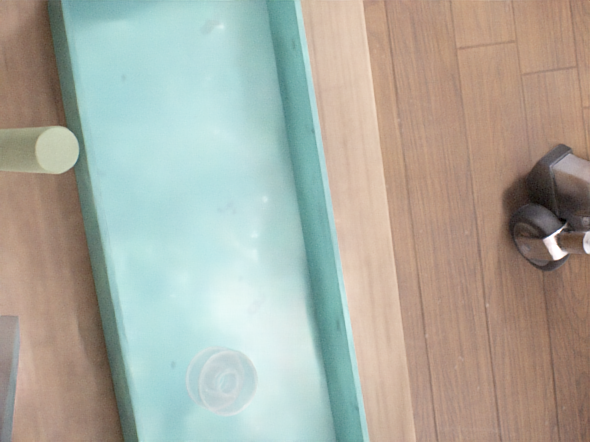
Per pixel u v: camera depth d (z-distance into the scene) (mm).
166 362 419
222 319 429
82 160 395
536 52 1493
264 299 436
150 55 415
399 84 1405
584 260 1532
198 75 423
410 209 1414
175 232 420
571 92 1519
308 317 444
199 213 424
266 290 436
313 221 436
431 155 1426
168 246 419
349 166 455
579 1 1524
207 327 426
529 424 1497
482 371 1463
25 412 400
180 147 421
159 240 418
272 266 437
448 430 1442
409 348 1416
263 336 436
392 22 1399
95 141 407
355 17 456
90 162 387
